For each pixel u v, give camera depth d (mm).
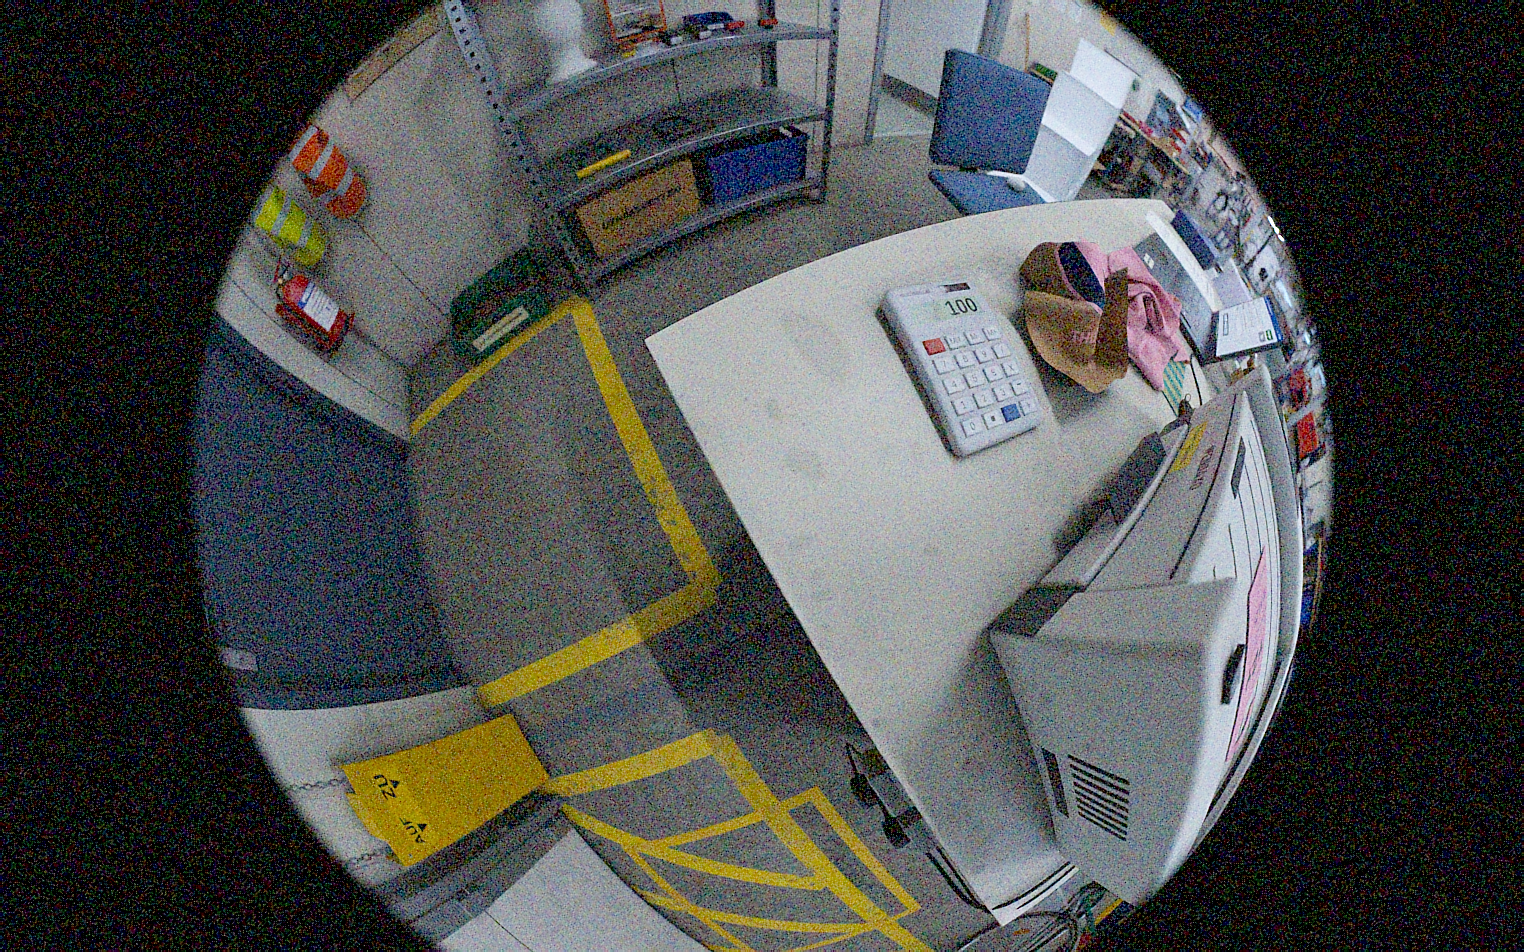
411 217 702
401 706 552
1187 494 133
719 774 849
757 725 888
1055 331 277
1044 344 286
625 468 1079
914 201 1350
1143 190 1575
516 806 679
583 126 863
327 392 648
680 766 857
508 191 926
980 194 758
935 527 259
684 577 998
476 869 301
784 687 915
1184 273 334
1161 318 259
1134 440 267
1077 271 234
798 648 941
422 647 814
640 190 975
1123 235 363
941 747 216
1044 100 470
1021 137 639
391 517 934
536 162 878
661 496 1054
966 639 237
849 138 1432
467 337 1065
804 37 564
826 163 1135
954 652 235
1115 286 232
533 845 557
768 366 294
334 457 684
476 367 1212
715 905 679
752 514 267
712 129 871
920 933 542
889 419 280
